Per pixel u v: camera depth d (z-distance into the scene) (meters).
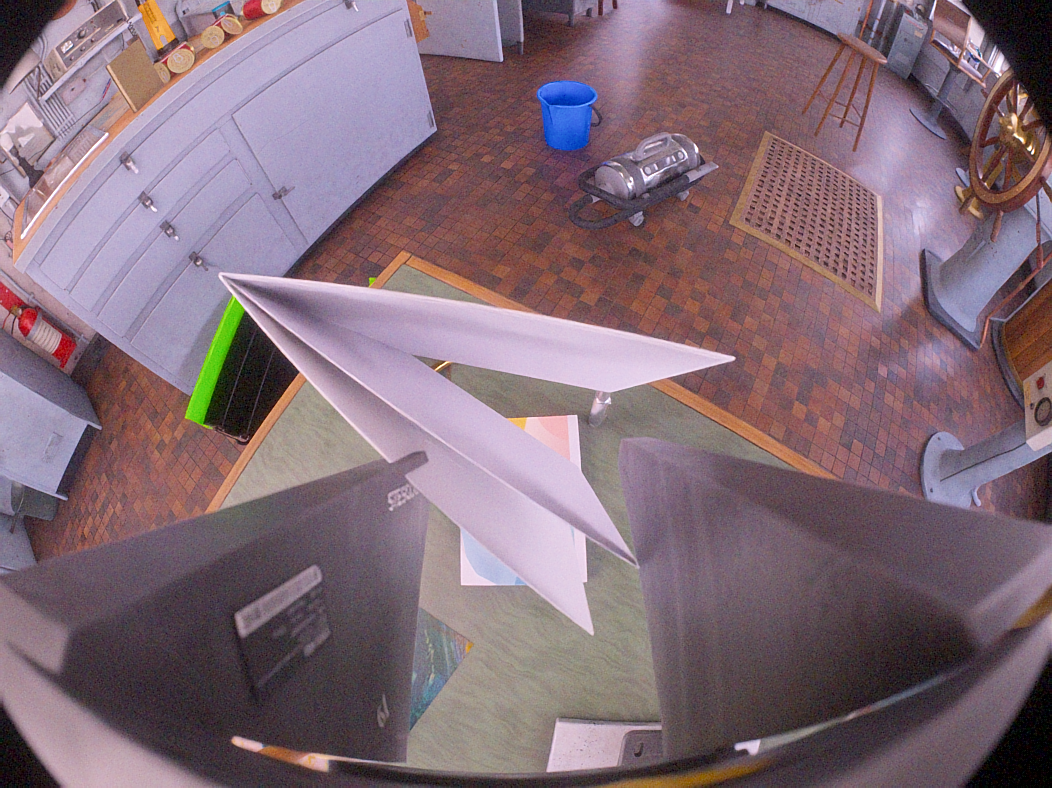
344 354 0.111
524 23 2.616
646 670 0.318
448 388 0.213
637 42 2.382
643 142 1.361
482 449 0.110
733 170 1.734
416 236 1.667
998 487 1.013
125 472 1.363
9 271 0.923
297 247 1.573
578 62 2.235
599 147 1.826
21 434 0.994
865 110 1.542
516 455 0.139
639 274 1.512
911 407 1.216
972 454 0.908
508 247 1.602
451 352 0.203
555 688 0.319
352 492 0.061
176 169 0.922
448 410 0.139
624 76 2.135
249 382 1.322
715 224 1.594
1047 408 0.507
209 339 1.378
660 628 0.070
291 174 1.334
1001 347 1.214
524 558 0.099
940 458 1.081
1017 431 0.684
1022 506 0.941
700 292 1.466
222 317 1.273
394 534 0.078
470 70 2.266
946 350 1.289
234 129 1.030
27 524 1.282
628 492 0.099
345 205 1.664
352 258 1.654
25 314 1.043
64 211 0.624
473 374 0.440
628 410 0.413
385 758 0.053
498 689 0.322
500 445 0.138
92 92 0.897
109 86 0.962
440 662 0.334
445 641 0.342
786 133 1.879
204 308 1.295
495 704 0.317
